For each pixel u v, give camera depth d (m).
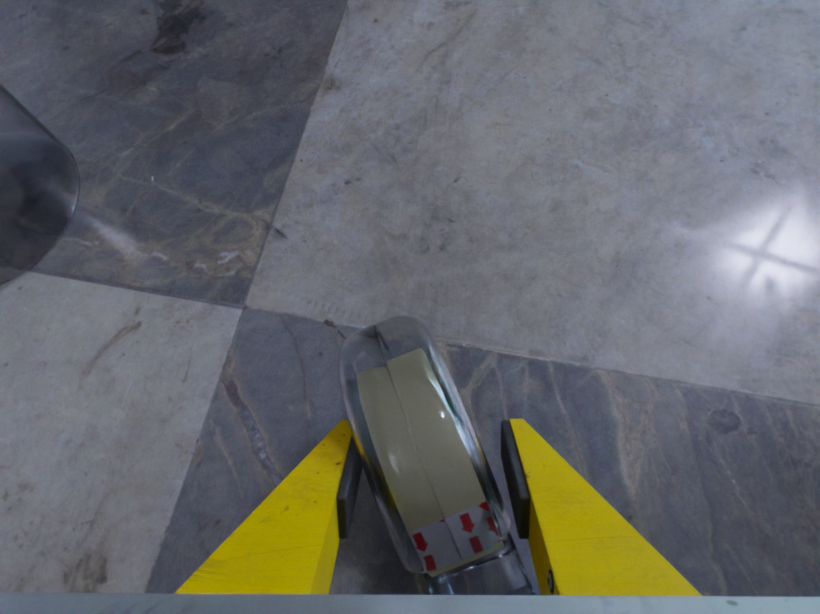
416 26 0.267
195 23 0.287
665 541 0.177
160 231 0.243
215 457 0.205
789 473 0.180
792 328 0.196
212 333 0.223
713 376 0.193
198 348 0.221
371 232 0.230
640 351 0.199
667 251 0.212
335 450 0.134
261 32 0.279
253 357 0.217
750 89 0.232
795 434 0.184
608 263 0.213
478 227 0.225
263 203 0.242
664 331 0.201
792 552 0.172
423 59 0.260
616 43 0.249
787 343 0.194
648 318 0.203
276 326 0.220
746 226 0.211
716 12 0.249
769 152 0.221
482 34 0.261
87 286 0.238
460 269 0.219
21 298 0.240
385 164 0.241
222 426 0.209
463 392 0.202
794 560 0.171
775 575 0.170
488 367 0.204
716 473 0.182
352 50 0.267
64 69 0.286
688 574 0.173
